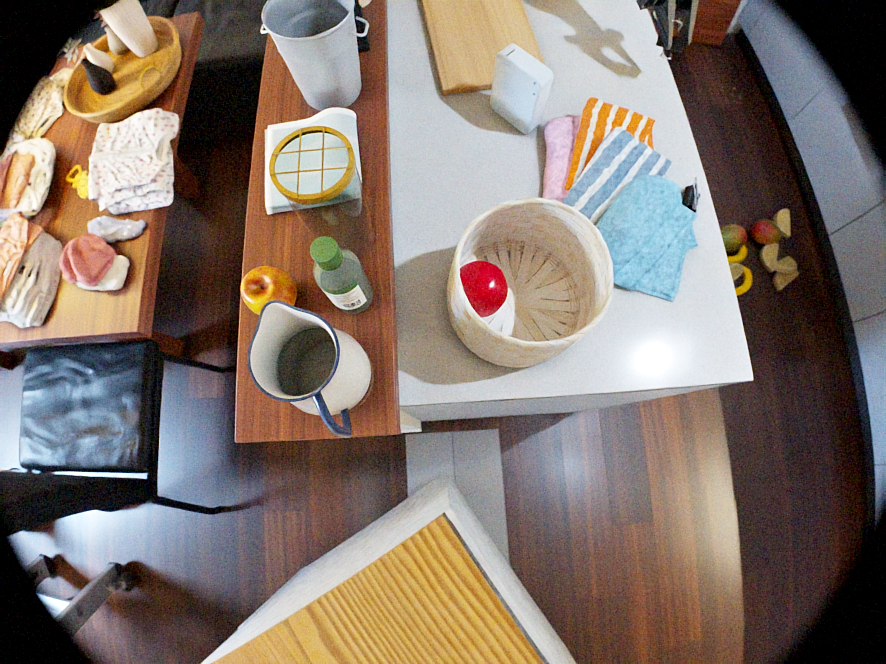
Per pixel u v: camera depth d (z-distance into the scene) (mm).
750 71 1937
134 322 859
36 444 1063
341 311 574
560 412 1516
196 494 1486
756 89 1908
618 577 1412
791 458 1494
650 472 1495
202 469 1507
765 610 1363
